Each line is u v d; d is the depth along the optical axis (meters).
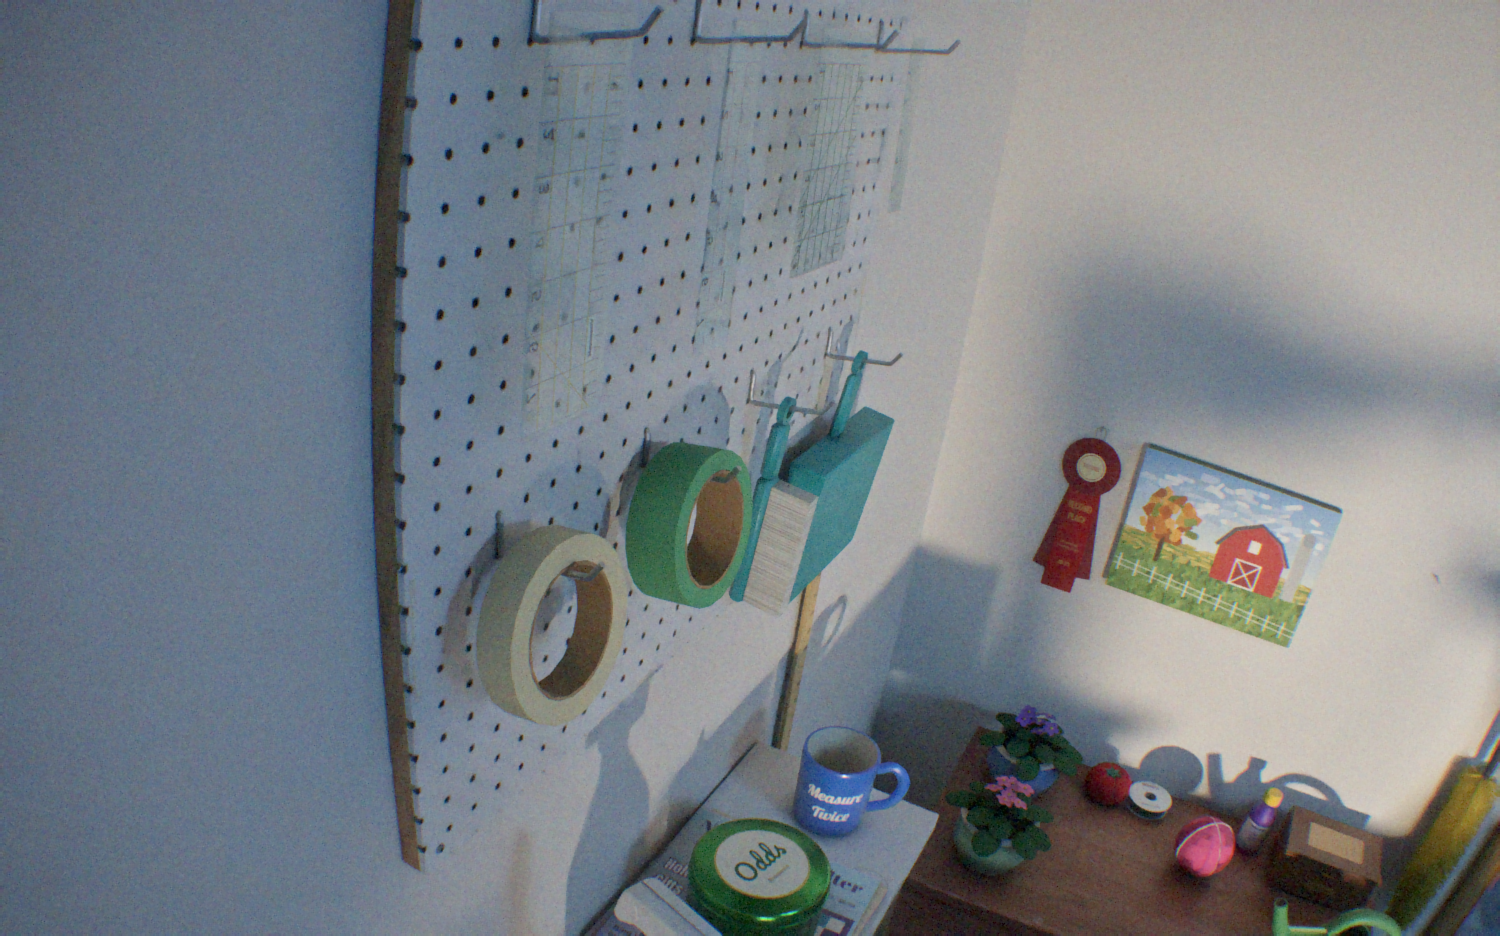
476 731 0.622
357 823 0.567
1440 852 1.365
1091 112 1.344
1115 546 1.551
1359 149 1.191
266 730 0.476
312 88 0.381
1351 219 1.229
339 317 0.445
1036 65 1.354
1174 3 1.235
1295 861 1.400
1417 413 1.271
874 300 1.110
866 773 1.062
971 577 1.679
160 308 0.351
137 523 0.371
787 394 0.912
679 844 1.041
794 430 0.955
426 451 0.501
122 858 0.398
